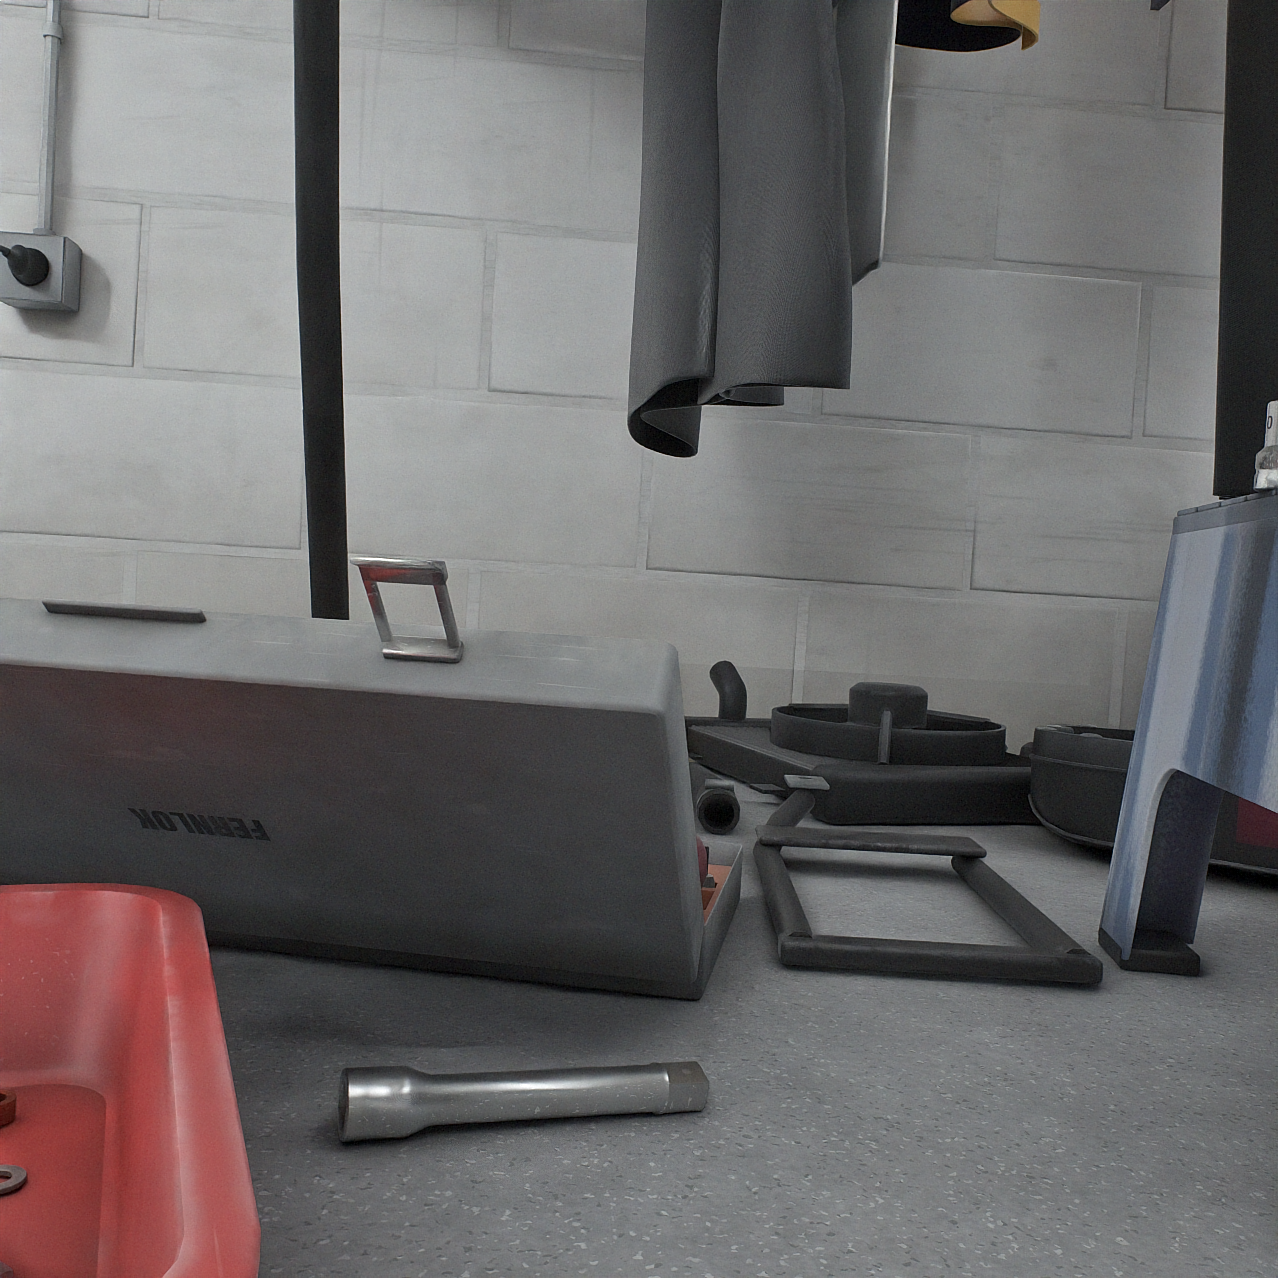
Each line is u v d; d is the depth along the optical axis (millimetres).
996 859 924
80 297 1458
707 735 1300
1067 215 1536
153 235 1462
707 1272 337
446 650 409
